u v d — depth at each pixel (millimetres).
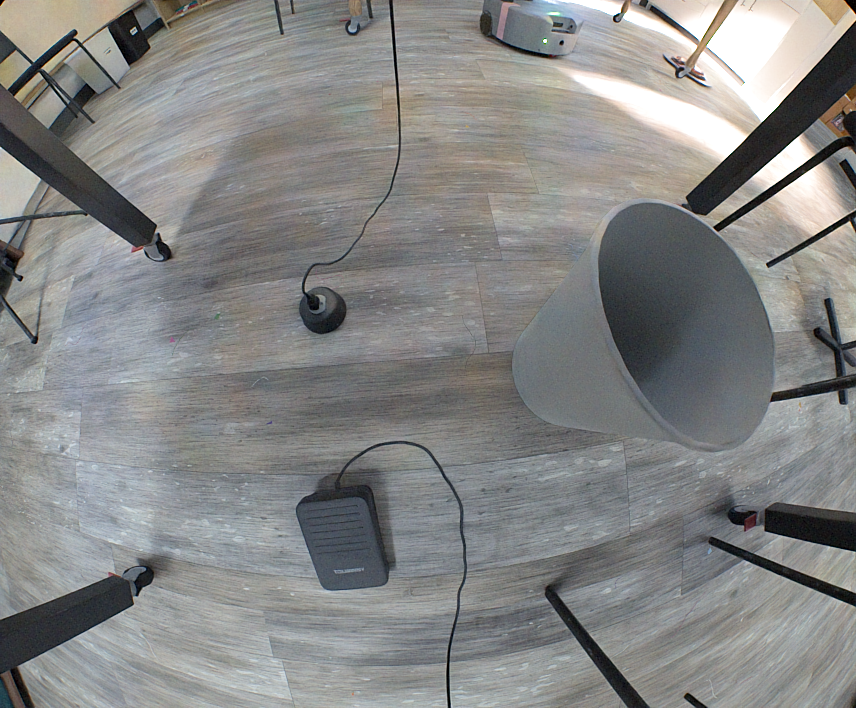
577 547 393
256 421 435
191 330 470
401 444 431
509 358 463
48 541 344
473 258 504
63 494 379
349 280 492
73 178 228
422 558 391
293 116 613
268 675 328
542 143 588
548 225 526
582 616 362
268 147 582
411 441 432
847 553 319
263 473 416
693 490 408
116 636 310
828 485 386
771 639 296
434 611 370
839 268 578
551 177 559
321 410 441
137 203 557
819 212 658
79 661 266
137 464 409
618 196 555
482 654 350
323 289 451
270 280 492
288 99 637
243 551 385
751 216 581
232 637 343
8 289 513
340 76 664
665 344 333
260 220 526
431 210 528
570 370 252
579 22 584
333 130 592
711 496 403
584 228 527
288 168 561
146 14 932
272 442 428
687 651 324
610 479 417
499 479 420
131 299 487
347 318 476
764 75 748
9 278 525
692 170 606
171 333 469
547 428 437
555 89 663
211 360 457
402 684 335
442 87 642
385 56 697
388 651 351
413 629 362
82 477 393
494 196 540
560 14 584
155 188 567
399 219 523
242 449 424
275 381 450
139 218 382
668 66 832
